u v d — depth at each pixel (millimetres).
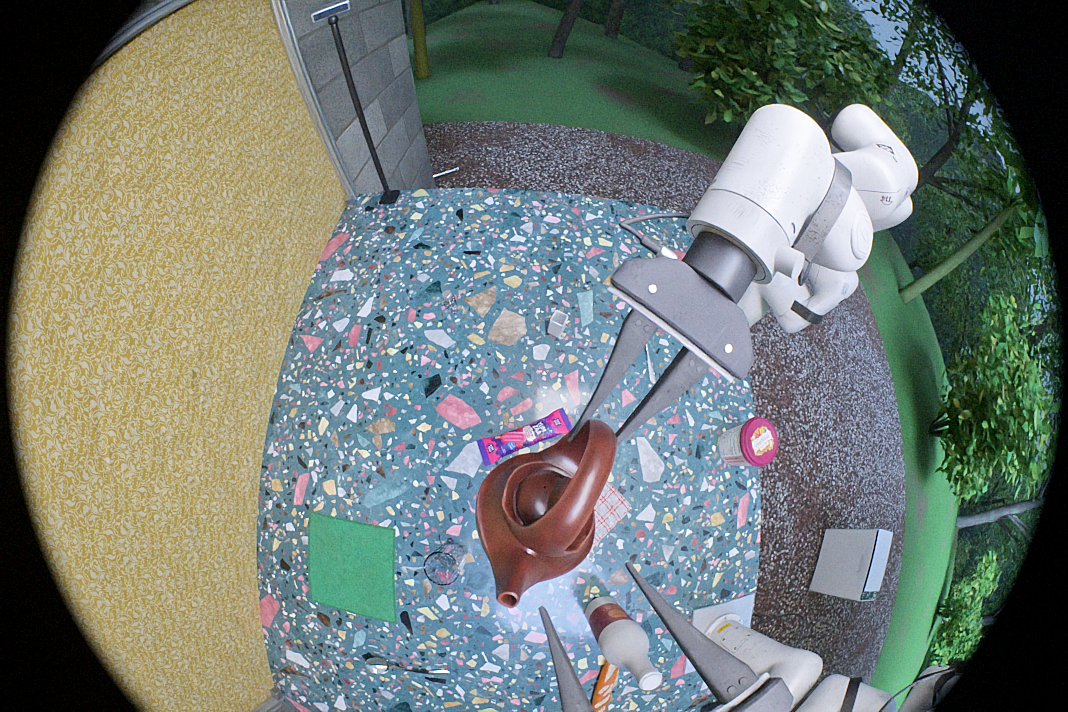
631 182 2196
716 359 190
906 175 131
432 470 603
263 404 586
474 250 812
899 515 1236
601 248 840
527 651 467
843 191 125
